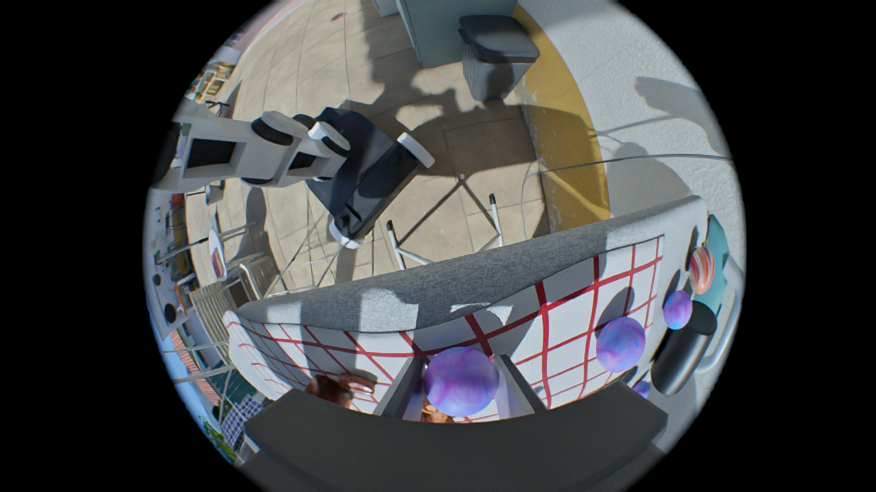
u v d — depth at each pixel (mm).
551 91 456
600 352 72
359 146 694
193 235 1153
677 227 63
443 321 88
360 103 771
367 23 540
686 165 100
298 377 122
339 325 94
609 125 292
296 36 460
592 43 143
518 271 80
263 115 203
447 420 106
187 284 1129
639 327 59
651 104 119
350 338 94
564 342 89
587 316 83
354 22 518
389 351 94
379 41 621
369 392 98
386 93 755
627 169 297
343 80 715
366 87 740
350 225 751
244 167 218
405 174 710
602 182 422
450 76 716
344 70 690
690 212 57
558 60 313
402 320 89
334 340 96
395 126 814
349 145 633
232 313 110
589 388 108
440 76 718
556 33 218
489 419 118
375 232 974
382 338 92
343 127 667
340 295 93
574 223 662
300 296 102
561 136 545
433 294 84
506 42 334
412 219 946
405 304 86
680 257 69
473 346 90
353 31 561
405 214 940
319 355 103
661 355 86
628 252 71
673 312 63
